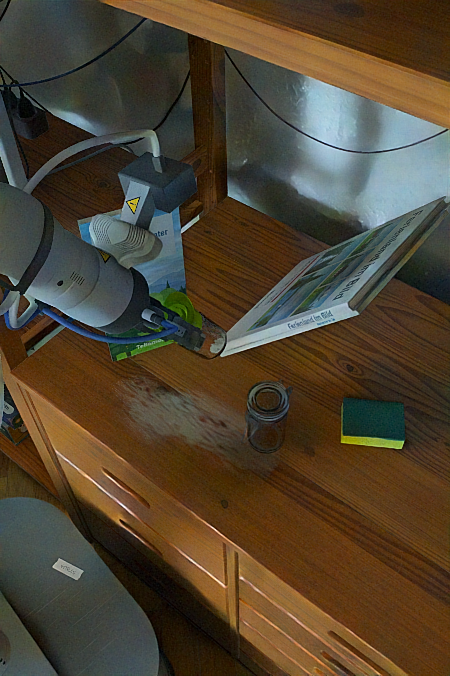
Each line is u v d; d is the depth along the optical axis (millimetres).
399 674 685
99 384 914
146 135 621
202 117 1041
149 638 1015
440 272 1102
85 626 1028
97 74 1358
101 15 1236
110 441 855
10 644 1002
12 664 983
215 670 1262
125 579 1379
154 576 1234
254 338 846
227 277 1043
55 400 898
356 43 270
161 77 1240
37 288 566
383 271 726
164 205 654
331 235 1216
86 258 598
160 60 1212
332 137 1069
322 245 1087
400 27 279
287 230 1112
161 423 872
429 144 960
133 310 664
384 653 684
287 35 282
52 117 1369
